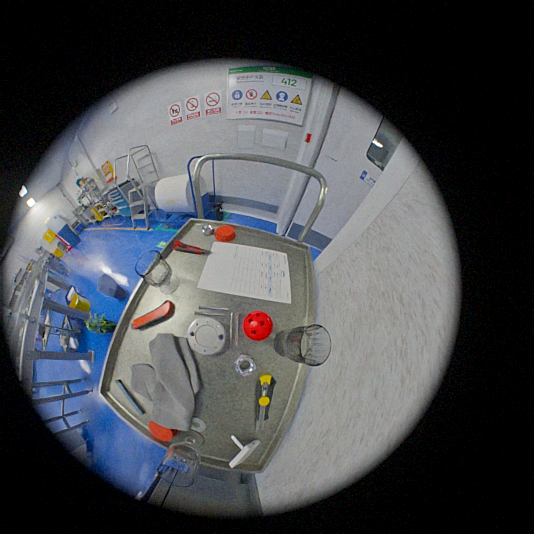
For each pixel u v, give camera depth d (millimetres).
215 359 238
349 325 157
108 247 1497
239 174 1142
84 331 757
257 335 209
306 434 91
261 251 390
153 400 157
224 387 206
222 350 248
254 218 1703
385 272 91
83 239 1966
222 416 168
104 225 2111
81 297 828
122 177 1197
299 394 170
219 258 371
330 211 861
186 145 792
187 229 449
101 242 1632
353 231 177
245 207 1635
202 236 425
